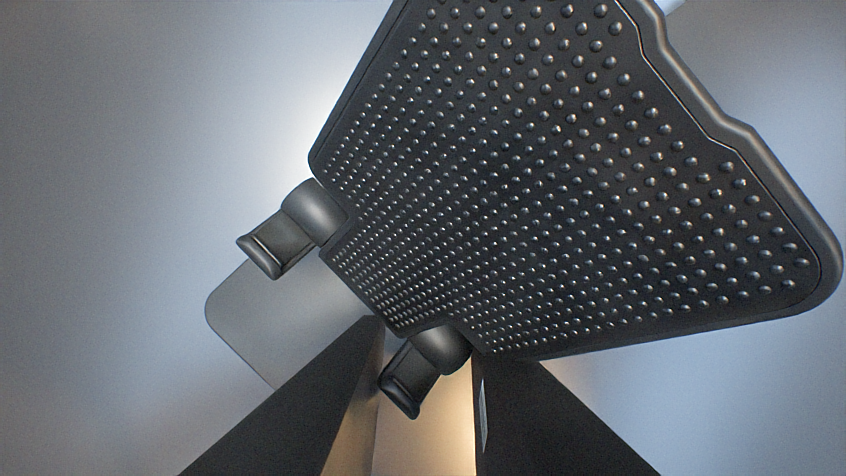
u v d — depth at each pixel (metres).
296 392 0.081
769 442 0.199
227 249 0.171
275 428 0.067
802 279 0.054
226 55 0.167
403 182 0.086
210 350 0.173
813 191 0.193
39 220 0.164
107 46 0.163
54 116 0.162
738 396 0.196
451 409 0.183
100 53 0.162
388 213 0.095
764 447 0.199
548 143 0.063
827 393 0.200
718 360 0.194
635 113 0.054
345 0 0.170
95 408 0.170
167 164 0.167
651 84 0.051
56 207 0.164
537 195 0.070
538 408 0.078
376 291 0.121
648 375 0.191
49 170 0.163
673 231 0.060
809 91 0.190
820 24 0.189
